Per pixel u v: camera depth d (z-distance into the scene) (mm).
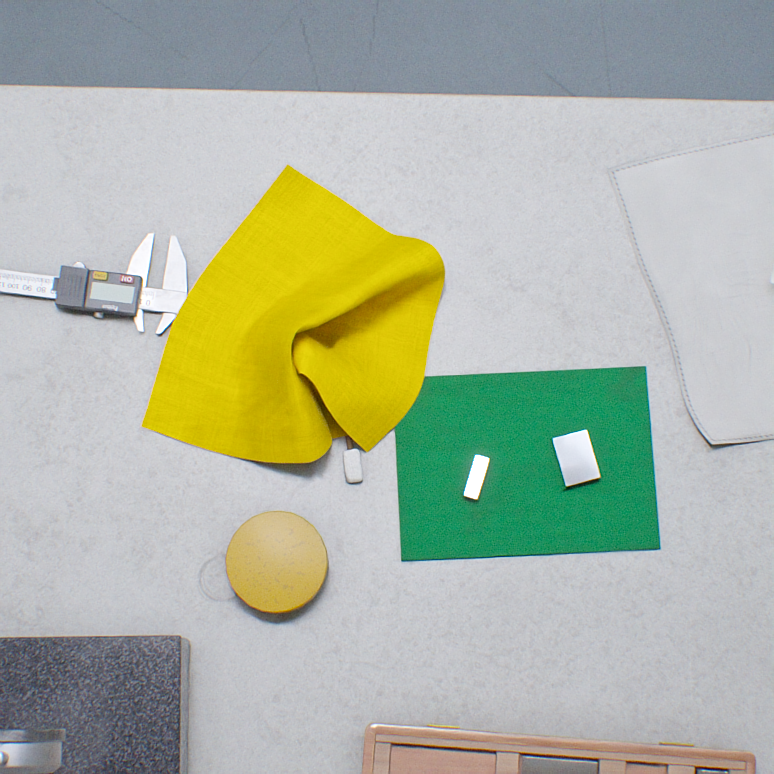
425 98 1249
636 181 1235
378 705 1161
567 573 1179
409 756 1135
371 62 2210
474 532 1182
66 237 1228
